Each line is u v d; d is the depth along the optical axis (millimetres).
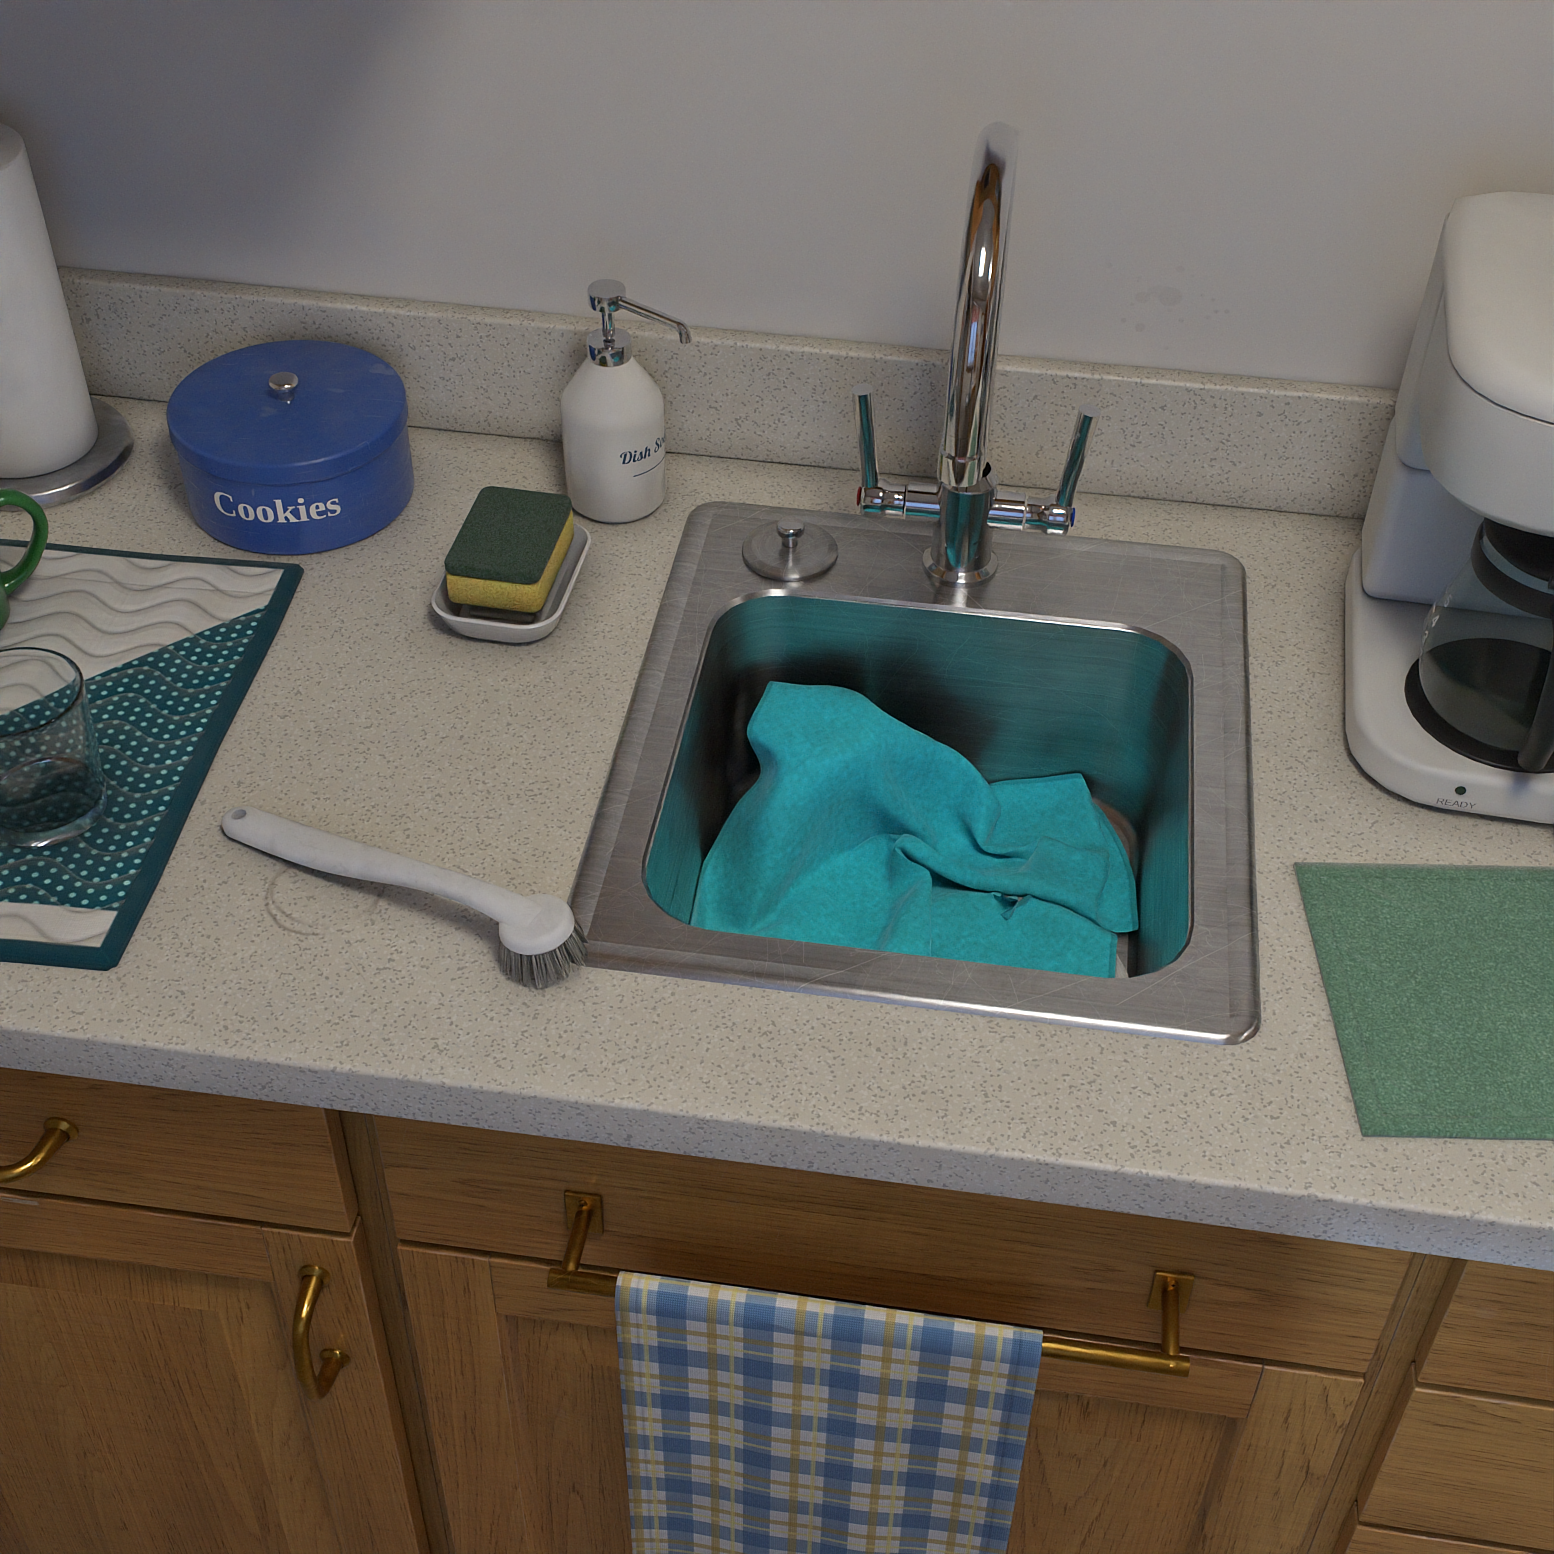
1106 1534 1351
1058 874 1378
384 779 1256
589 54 1346
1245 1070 1098
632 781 1255
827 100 1343
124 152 1446
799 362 1455
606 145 1387
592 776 1261
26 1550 1615
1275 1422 1228
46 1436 1477
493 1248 1227
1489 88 1276
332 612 1377
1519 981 1144
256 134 1421
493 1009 1121
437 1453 1409
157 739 1268
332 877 1193
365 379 1447
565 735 1289
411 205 1440
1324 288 1381
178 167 1448
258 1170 1207
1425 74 1275
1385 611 1338
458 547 1340
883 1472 1223
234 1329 1341
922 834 1414
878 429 1483
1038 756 1455
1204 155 1330
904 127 1347
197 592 1378
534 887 1190
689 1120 1074
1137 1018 1118
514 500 1380
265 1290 1312
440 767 1265
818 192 1387
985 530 1384
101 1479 1511
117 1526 1560
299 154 1426
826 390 1467
